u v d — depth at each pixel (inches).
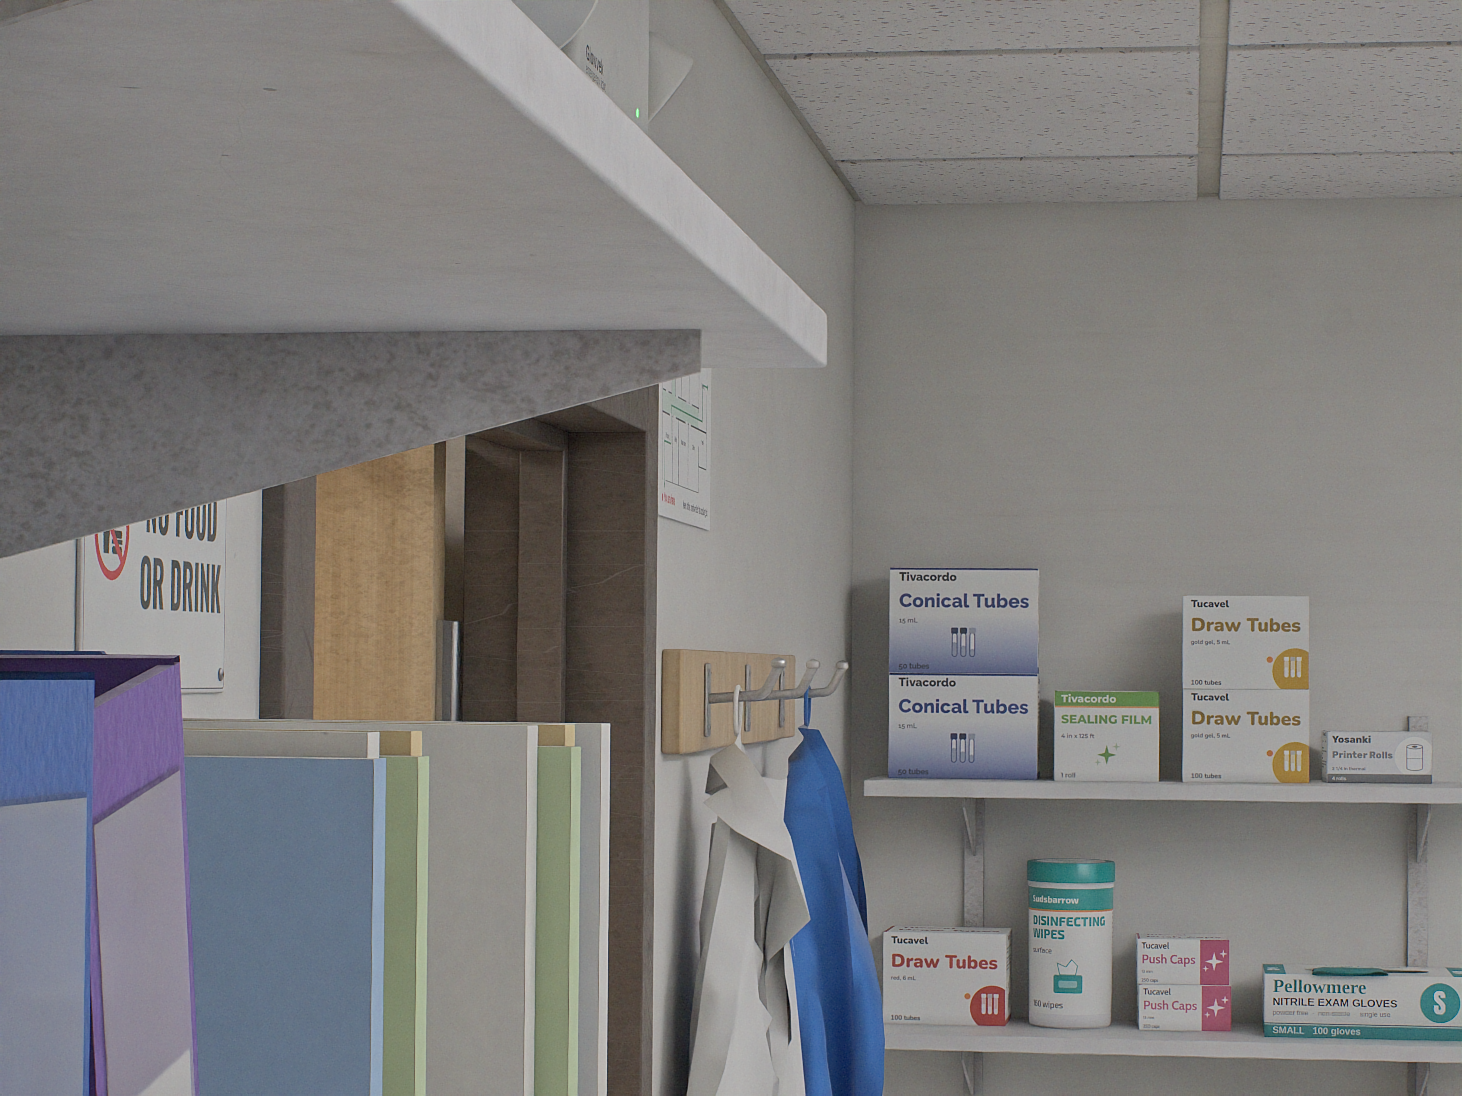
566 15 69.61
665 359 37.27
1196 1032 145.04
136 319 36.66
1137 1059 150.64
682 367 37.23
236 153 24.79
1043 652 152.10
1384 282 150.30
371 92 22.12
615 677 92.87
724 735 106.92
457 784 28.10
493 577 93.55
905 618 147.31
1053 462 152.39
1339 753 145.44
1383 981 142.70
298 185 26.41
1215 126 132.47
